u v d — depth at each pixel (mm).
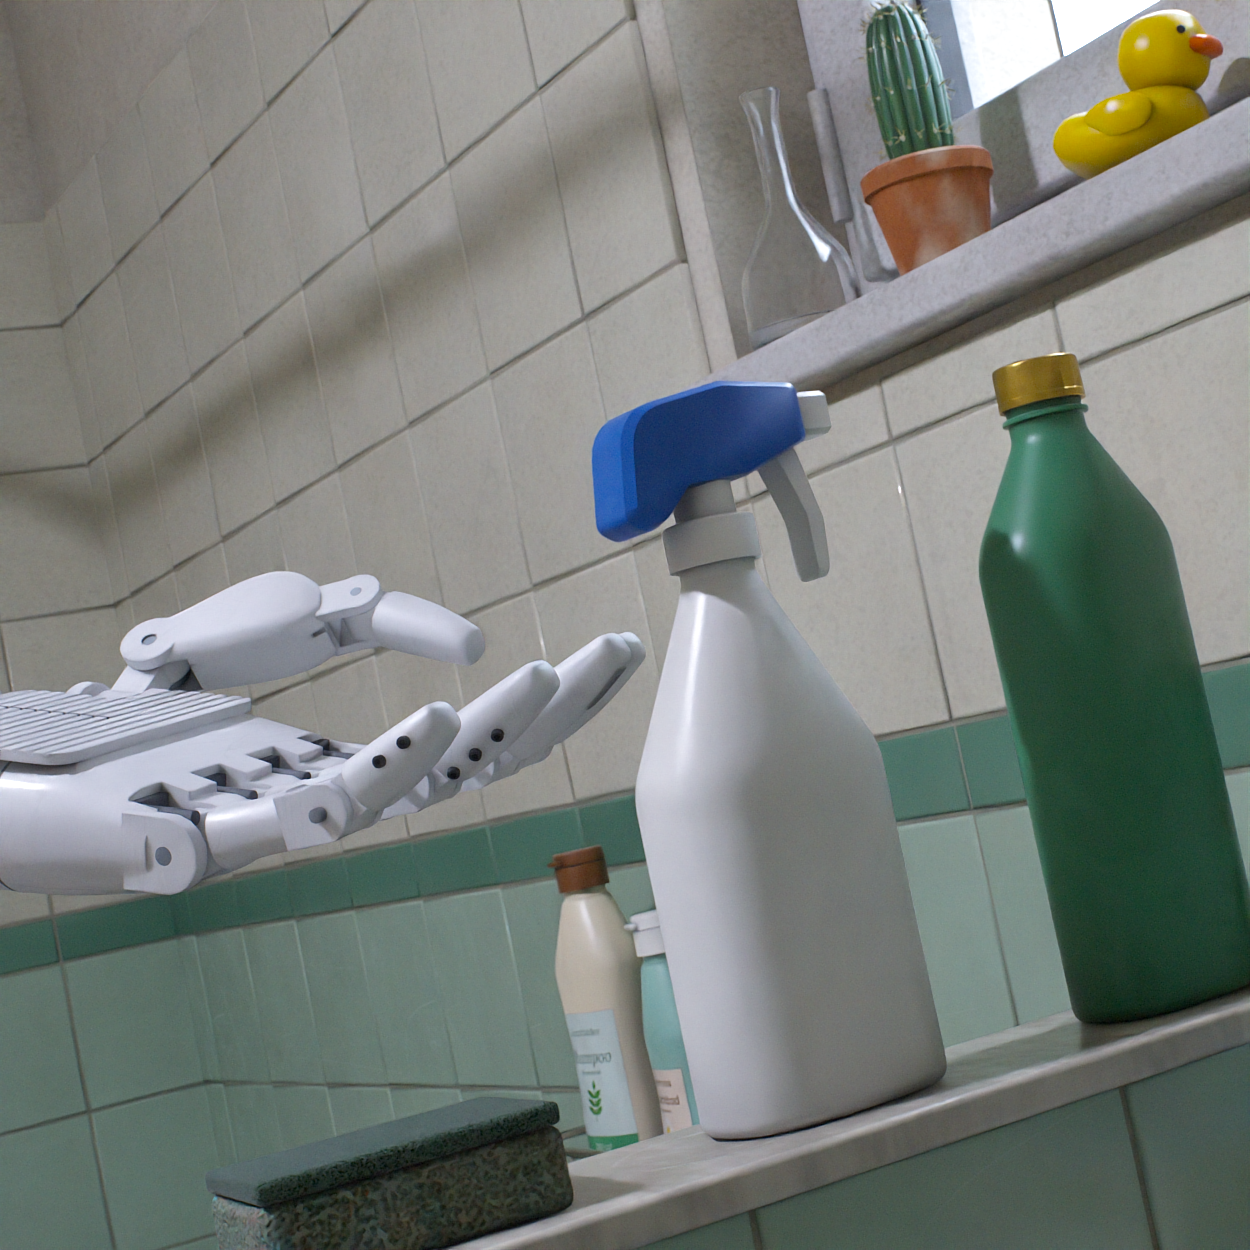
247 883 2210
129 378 2302
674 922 780
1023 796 1186
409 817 1860
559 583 1586
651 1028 1398
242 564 2104
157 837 469
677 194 1404
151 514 2302
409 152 1693
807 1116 766
